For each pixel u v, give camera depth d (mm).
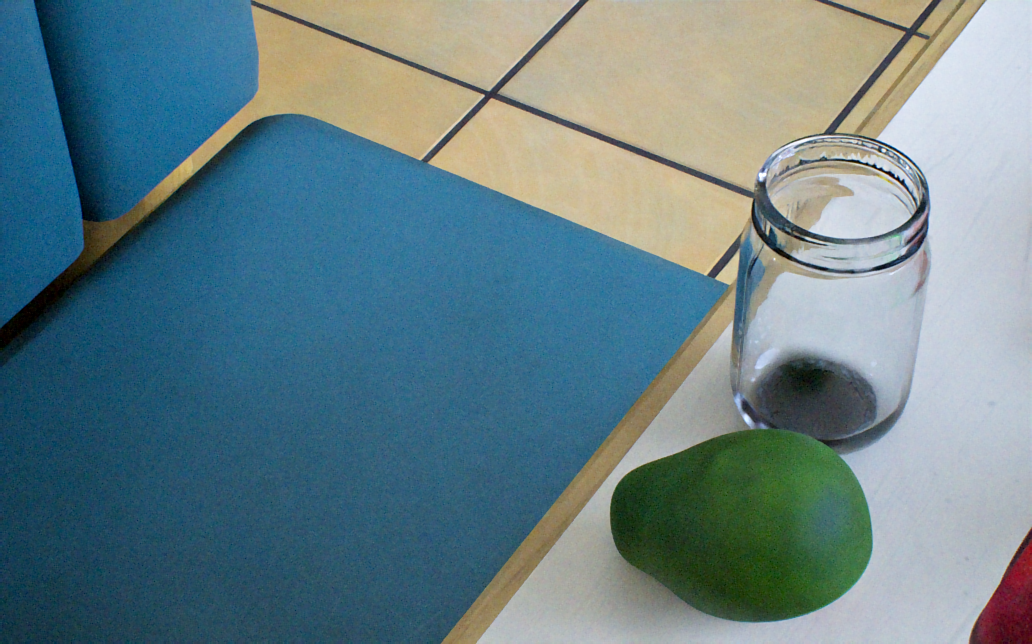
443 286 1534
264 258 1552
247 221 1578
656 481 962
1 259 1471
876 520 1006
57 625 1337
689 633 963
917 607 973
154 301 1523
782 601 926
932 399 1056
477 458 1428
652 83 2425
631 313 1517
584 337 1501
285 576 1362
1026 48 1236
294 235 1568
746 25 2494
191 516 1394
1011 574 730
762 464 937
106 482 1413
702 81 2428
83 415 1452
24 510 1397
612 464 1029
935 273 1114
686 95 2412
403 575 1363
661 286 1534
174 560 1371
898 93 1210
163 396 1463
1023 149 1178
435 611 1345
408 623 1338
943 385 1063
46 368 1480
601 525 1004
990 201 1151
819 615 970
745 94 2413
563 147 2353
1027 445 1037
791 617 934
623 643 959
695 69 2442
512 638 961
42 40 1460
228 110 1638
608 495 1016
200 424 1447
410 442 1437
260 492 1408
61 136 1490
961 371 1069
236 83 1629
